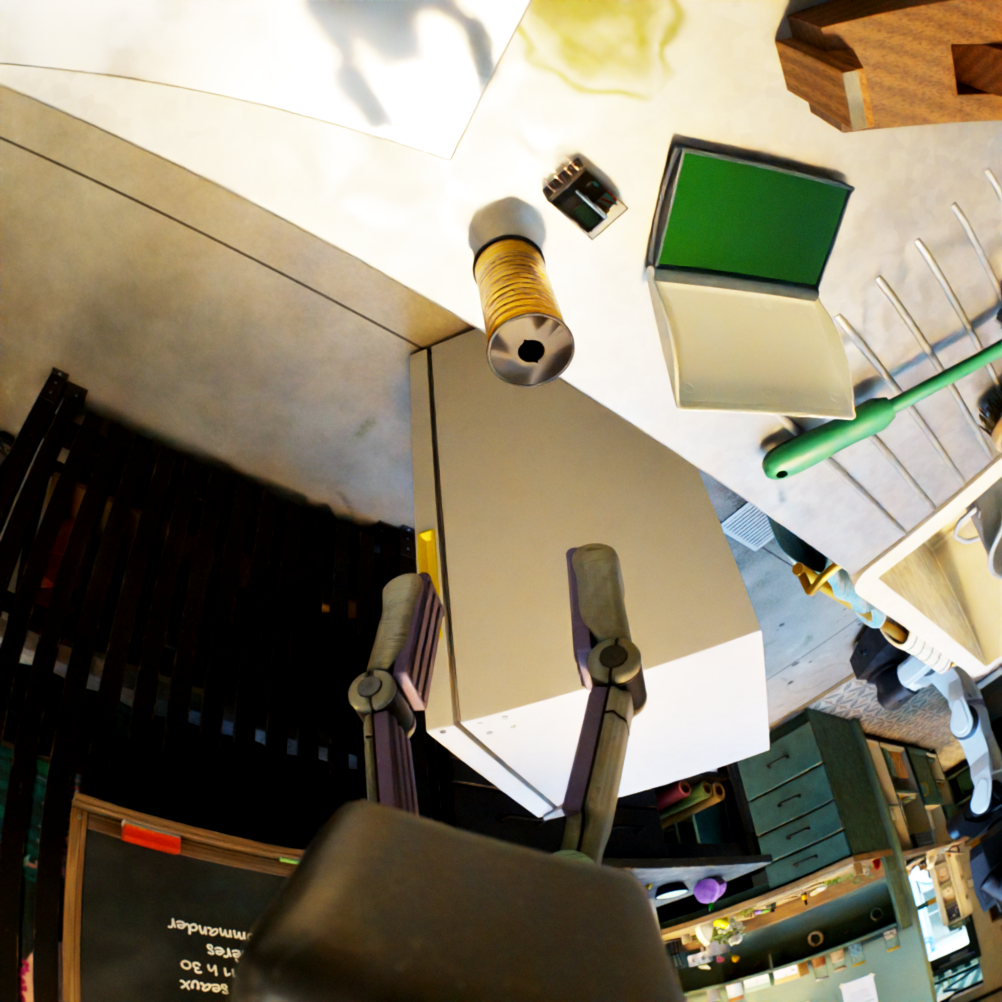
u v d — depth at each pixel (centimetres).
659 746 102.6
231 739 124.2
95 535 151.7
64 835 82.9
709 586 87.0
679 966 337.9
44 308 123.5
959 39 22.9
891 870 275.5
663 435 49.0
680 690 88.7
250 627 136.4
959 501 59.4
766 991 302.5
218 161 31.1
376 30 26.4
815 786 294.7
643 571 92.3
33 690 94.6
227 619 133.7
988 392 49.3
